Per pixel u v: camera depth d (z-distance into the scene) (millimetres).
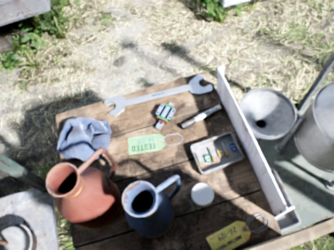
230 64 2008
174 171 803
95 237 737
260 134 1006
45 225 1318
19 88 2091
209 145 825
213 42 2119
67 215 654
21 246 1164
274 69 1954
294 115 1042
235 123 819
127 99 930
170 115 860
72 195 591
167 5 2358
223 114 872
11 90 2090
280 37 2085
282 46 2044
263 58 2007
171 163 814
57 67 2150
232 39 2116
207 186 655
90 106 931
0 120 1972
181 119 878
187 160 818
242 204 743
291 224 1202
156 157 827
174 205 758
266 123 1136
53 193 563
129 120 893
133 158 832
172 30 2215
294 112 1042
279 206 657
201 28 2197
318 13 2170
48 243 1278
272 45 2056
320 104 1000
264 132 1080
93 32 2290
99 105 930
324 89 1037
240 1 2195
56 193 568
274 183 644
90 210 645
